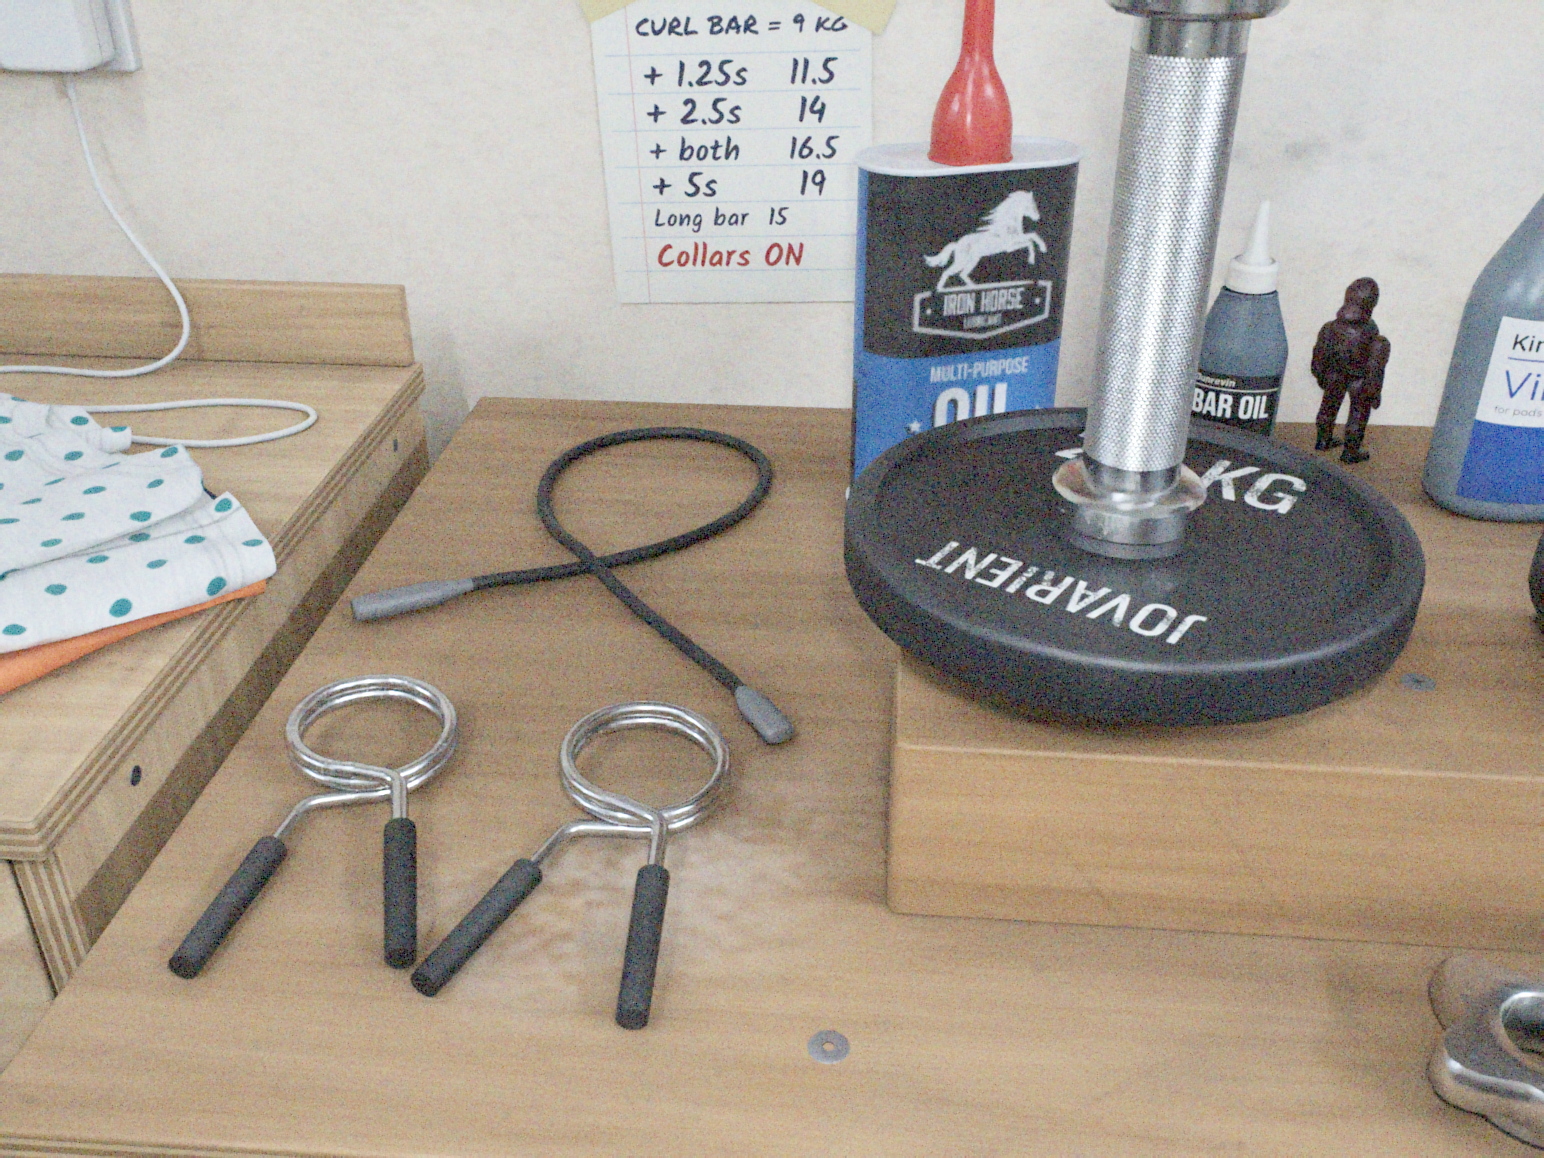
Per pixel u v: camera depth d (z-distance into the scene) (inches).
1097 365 15.34
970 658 14.37
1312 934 16.87
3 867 18.78
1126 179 14.24
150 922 17.21
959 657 14.46
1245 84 28.93
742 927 17.10
